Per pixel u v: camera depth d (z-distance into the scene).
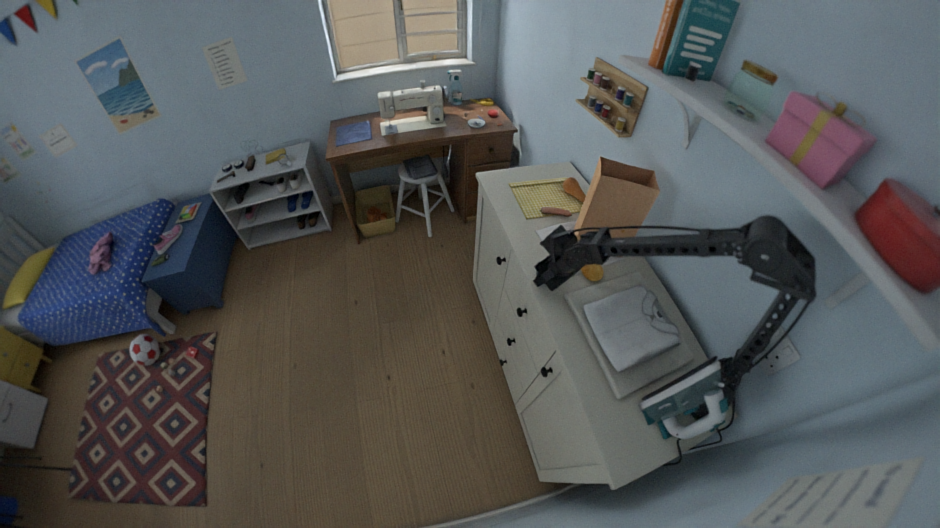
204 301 1.763
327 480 1.260
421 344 1.723
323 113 1.873
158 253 1.577
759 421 0.567
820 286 0.409
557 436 0.946
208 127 1.664
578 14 0.967
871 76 0.229
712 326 0.738
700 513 0.359
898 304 0.178
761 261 0.363
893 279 0.187
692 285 0.803
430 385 1.576
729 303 0.670
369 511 1.179
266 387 1.544
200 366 1.586
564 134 1.351
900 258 0.184
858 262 0.229
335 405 1.501
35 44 0.763
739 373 0.505
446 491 1.245
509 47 1.630
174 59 1.256
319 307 1.876
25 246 1.491
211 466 1.235
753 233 0.374
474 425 1.442
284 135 1.906
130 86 1.237
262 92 1.629
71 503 0.905
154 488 1.092
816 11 0.271
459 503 1.209
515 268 1.073
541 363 0.981
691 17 0.424
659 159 0.836
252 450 1.319
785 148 0.338
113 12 0.897
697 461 0.677
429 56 1.841
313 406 1.492
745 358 0.508
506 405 1.500
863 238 0.231
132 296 1.368
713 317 0.732
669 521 0.396
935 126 0.163
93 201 1.652
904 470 0.122
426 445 1.383
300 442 1.369
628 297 0.839
